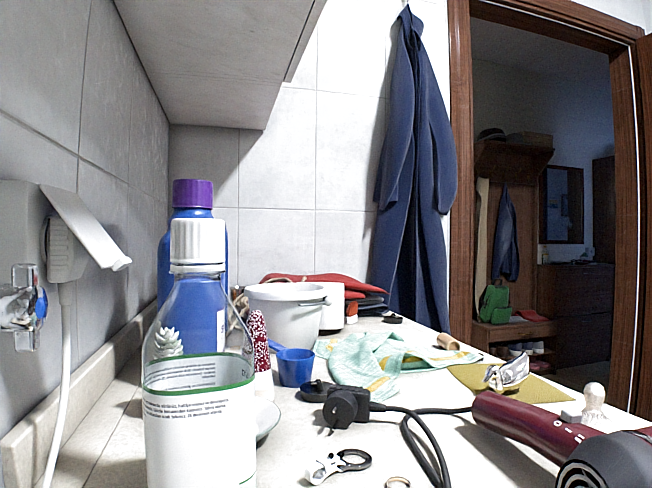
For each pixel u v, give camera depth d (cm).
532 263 328.2
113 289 58.7
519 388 50.3
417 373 57.5
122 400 45.3
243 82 83.5
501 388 47.8
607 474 19.0
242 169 120.5
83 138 44.6
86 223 27.5
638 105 167.9
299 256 125.3
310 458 34.4
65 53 37.4
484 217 305.6
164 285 48.0
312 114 126.1
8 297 17.8
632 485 17.8
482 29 267.8
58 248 25.6
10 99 27.5
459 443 36.8
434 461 33.7
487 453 34.7
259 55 70.8
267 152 122.4
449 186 131.3
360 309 97.6
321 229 127.1
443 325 128.5
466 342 139.9
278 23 59.6
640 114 167.2
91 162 47.9
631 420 38.8
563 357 311.2
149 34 61.7
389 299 123.9
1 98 26.2
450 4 138.5
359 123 130.3
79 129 43.1
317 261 126.8
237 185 120.1
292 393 49.6
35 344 18.8
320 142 126.8
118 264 27.2
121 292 63.5
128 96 64.9
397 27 133.8
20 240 23.1
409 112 117.6
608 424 33.7
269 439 37.7
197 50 68.2
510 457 33.7
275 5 54.6
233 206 119.8
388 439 37.9
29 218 23.6
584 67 315.0
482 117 317.5
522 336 290.4
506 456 33.9
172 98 92.6
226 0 53.0
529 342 292.2
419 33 127.6
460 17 138.9
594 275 319.5
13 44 26.9
